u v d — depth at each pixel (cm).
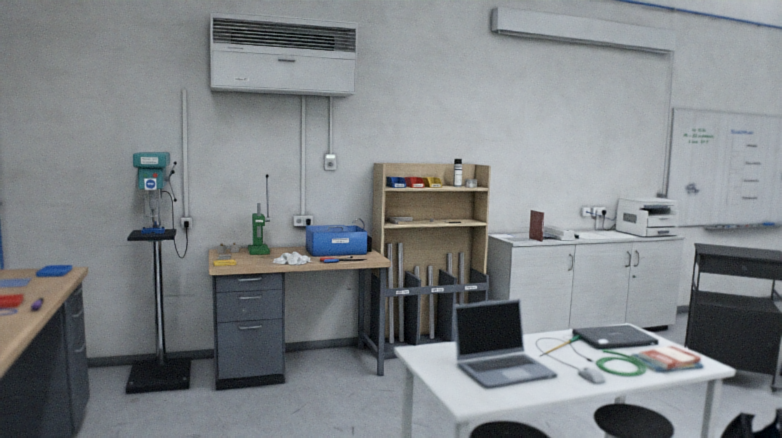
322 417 333.0
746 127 558.3
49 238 371.7
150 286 397.5
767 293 605.9
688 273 561.5
